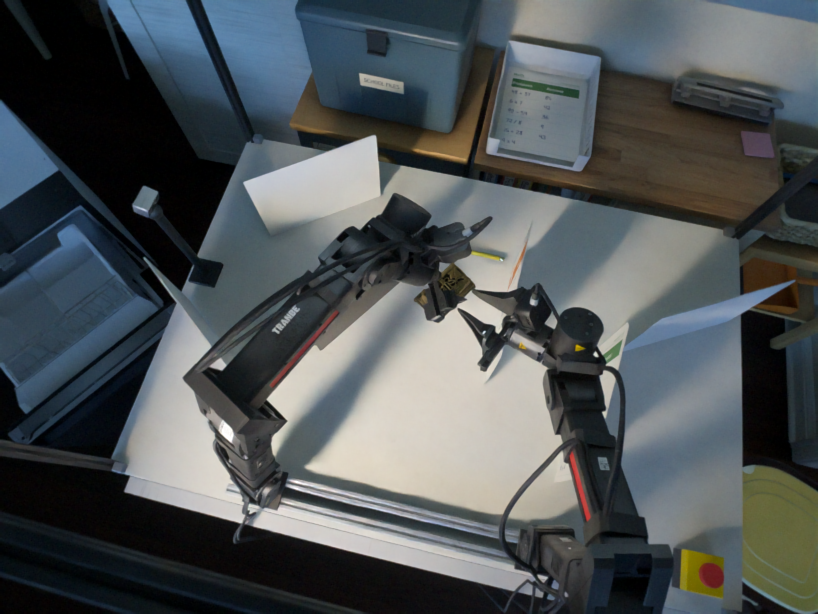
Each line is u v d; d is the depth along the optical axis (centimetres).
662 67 138.3
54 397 120.3
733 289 114.1
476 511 95.9
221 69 105.5
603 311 111.6
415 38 106.3
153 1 146.5
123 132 225.6
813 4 32.8
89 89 235.0
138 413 101.8
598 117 135.3
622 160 130.0
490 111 135.4
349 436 100.8
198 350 107.0
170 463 98.3
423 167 137.5
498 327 108.3
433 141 131.4
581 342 67.8
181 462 98.4
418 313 110.8
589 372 69.6
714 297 113.2
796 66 128.0
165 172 217.6
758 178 128.7
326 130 132.3
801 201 139.3
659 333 100.6
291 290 51.8
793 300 174.4
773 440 178.3
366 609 157.2
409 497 96.7
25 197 130.5
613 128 133.9
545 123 133.1
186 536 164.2
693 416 103.1
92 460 89.7
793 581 127.7
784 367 188.6
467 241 68.4
